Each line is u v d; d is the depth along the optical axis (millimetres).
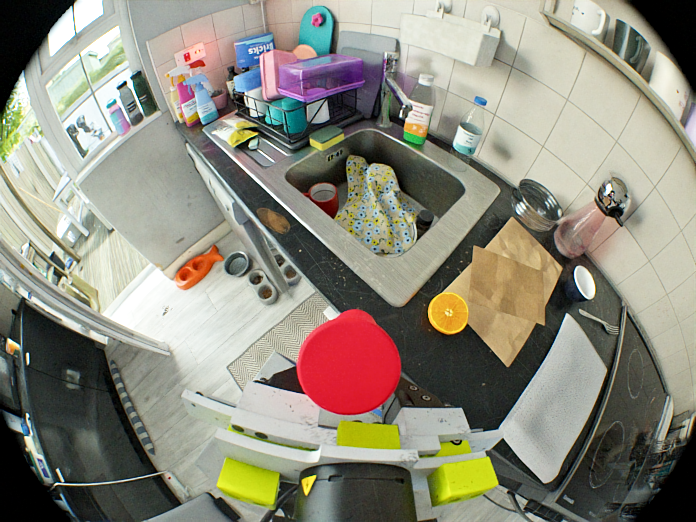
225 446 79
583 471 188
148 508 377
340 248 462
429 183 666
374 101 668
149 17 303
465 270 445
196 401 98
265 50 654
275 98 643
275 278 1107
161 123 755
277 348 1219
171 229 1189
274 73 568
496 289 424
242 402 101
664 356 234
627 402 239
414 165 665
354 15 504
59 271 1159
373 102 672
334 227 487
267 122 658
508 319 395
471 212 519
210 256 1436
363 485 68
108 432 575
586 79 220
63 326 681
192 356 1162
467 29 282
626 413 224
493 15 267
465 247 473
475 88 472
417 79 576
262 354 1198
